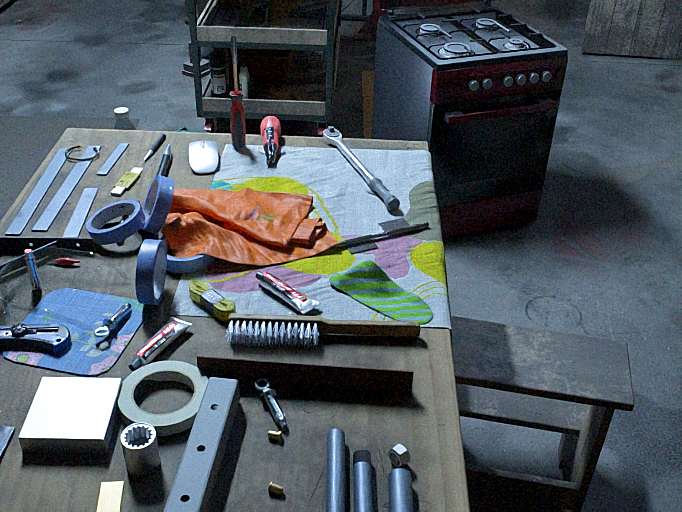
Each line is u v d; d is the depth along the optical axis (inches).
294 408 39.31
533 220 111.30
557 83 99.16
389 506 33.96
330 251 50.44
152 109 140.13
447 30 103.50
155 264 46.55
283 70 131.69
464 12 107.17
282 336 42.70
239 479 35.63
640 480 75.25
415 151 61.78
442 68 92.08
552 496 64.72
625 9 161.38
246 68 123.46
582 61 164.76
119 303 45.55
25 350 42.07
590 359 60.20
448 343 43.58
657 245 108.63
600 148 132.18
